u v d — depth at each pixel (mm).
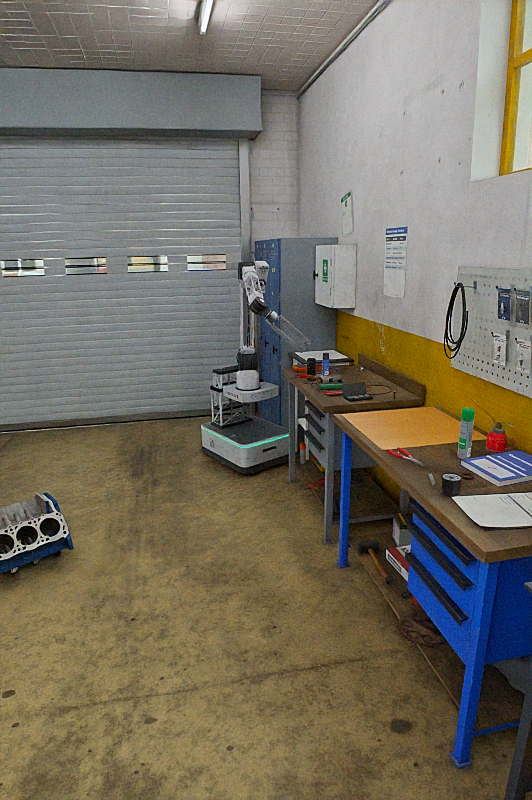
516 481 1819
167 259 4930
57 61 3888
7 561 2655
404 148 2896
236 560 2902
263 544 3057
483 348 2302
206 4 2945
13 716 1908
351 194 3730
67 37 3455
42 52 3697
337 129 3899
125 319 5003
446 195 2519
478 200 2271
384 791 1616
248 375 4011
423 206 2746
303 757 1740
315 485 3436
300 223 5090
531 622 1628
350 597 2570
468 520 1580
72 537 3161
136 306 4996
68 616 2460
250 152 4869
